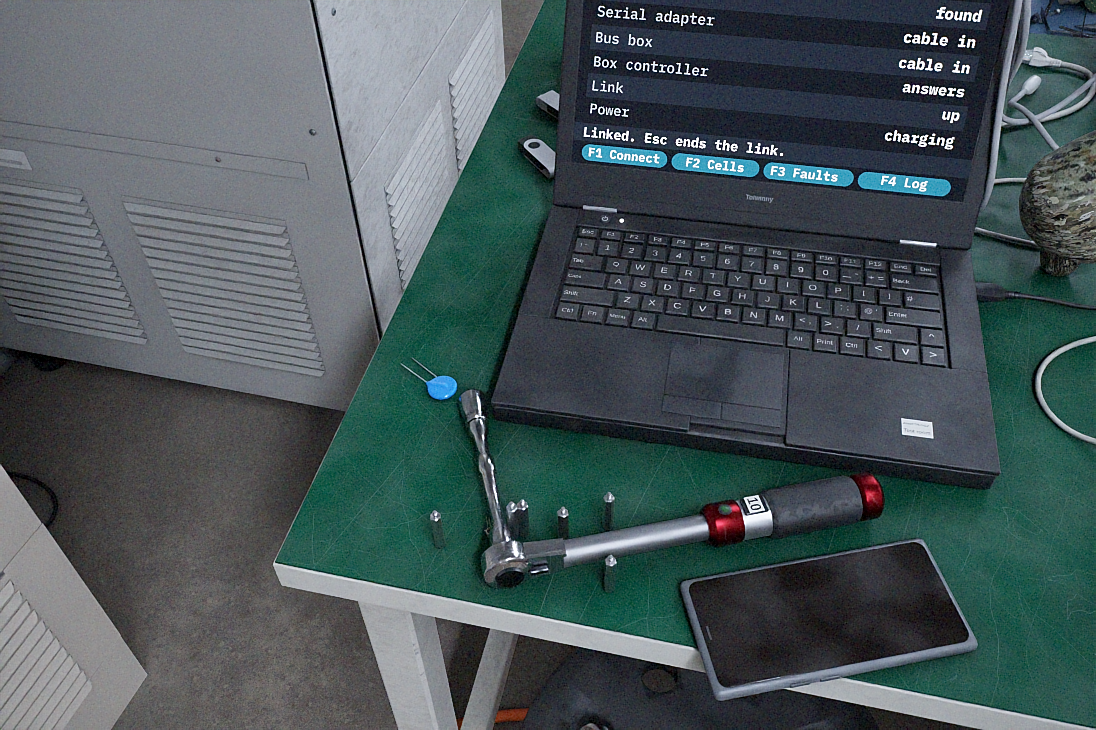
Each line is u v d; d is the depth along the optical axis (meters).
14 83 1.244
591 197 0.827
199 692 1.363
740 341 0.729
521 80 1.011
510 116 0.968
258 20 1.087
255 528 1.542
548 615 0.604
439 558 0.633
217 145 1.236
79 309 1.556
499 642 1.200
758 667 0.569
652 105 0.791
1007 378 0.728
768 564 0.626
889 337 0.726
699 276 0.778
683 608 0.606
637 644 0.600
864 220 0.794
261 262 1.364
